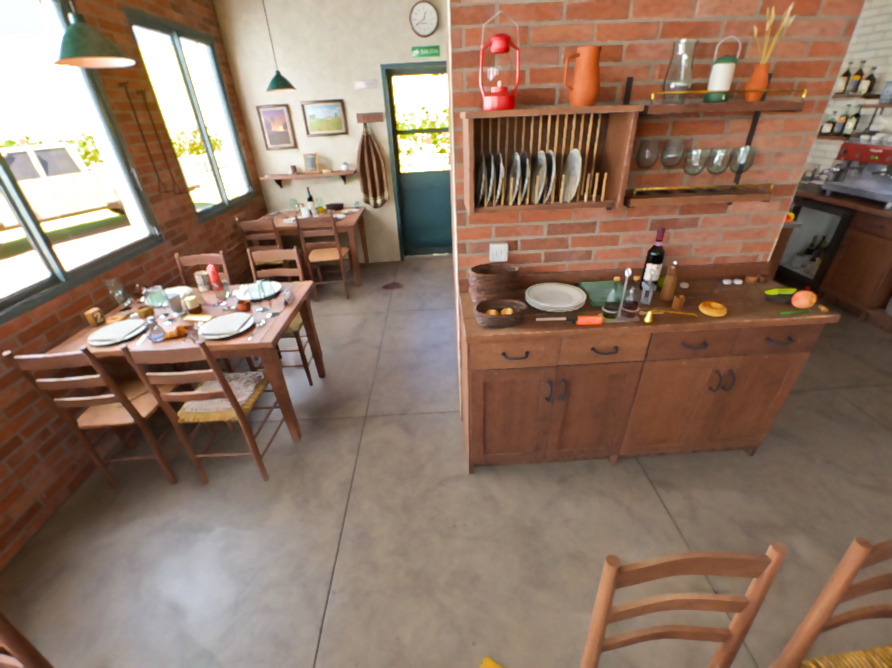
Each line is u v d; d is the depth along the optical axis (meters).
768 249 1.867
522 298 1.826
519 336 1.554
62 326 2.042
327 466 2.139
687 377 1.733
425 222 5.021
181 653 1.386
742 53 1.445
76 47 1.472
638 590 1.508
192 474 2.127
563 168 1.619
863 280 3.152
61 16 2.100
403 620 1.460
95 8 2.312
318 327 3.581
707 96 1.418
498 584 1.558
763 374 1.738
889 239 2.940
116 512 1.927
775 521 1.720
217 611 1.510
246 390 2.000
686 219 1.780
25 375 1.632
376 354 3.126
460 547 1.702
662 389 1.765
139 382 2.144
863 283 3.153
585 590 1.520
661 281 1.829
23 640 0.809
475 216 1.746
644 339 1.608
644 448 1.956
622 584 0.766
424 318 3.635
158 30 2.948
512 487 1.963
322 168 4.483
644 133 1.586
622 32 1.404
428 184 4.761
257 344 1.890
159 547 1.755
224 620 1.480
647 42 1.425
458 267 1.872
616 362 1.674
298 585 1.588
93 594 1.577
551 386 1.683
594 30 1.402
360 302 4.018
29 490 1.821
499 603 1.496
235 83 4.015
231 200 3.894
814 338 1.633
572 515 1.809
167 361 1.599
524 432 1.880
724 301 1.703
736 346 1.642
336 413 2.523
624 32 1.405
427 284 4.355
